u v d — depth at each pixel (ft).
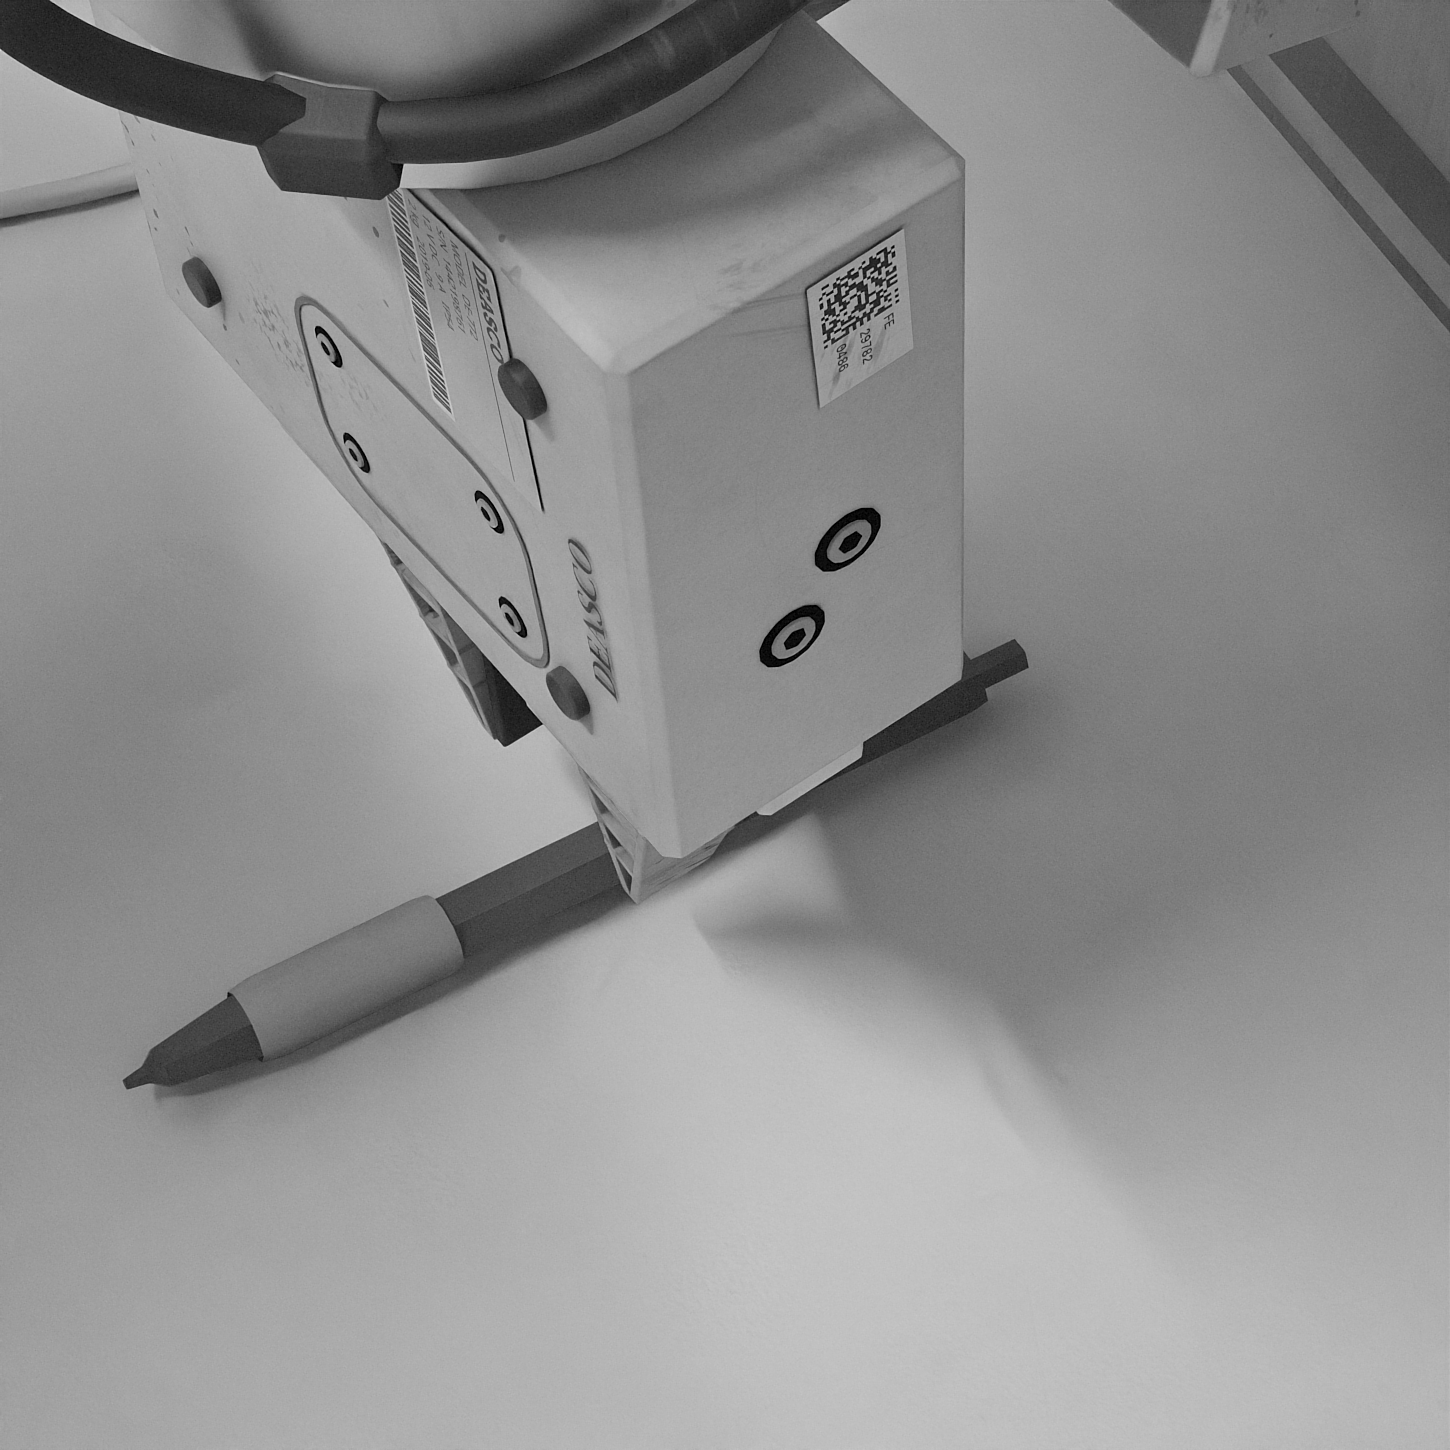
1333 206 1.911
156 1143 1.575
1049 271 1.879
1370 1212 1.572
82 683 1.713
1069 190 1.913
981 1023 1.621
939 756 1.703
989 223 1.898
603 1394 1.514
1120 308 1.866
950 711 1.689
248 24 1.071
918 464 1.247
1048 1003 1.628
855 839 1.675
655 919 1.648
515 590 1.308
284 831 1.669
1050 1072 1.608
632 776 1.311
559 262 1.128
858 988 1.630
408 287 1.220
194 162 1.356
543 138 1.072
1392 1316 1.544
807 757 1.339
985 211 1.902
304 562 1.758
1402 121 1.827
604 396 1.121
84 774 1.684
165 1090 1.590
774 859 1.668
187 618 1.737
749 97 1.162
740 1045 1.611
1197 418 1.826
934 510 1.275
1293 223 1.904
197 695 1.711
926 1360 1.527
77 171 1.901
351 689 1.716
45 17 1.035
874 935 1.646
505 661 1.367
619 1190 1.568
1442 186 1.876
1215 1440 1.509
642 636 1.221
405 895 1.651
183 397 1.815
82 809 1.673
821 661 1.298
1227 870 1.671
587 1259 1.549
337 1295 1.536
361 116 1.079
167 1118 1.582
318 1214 1.558
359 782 1.686
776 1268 1.549
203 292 1.419
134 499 1.777
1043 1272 1.552
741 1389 1.517
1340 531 1.787
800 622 1.267
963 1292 1.545
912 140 1.149
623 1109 1.591
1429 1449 1.510
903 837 1.677
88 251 1.869
